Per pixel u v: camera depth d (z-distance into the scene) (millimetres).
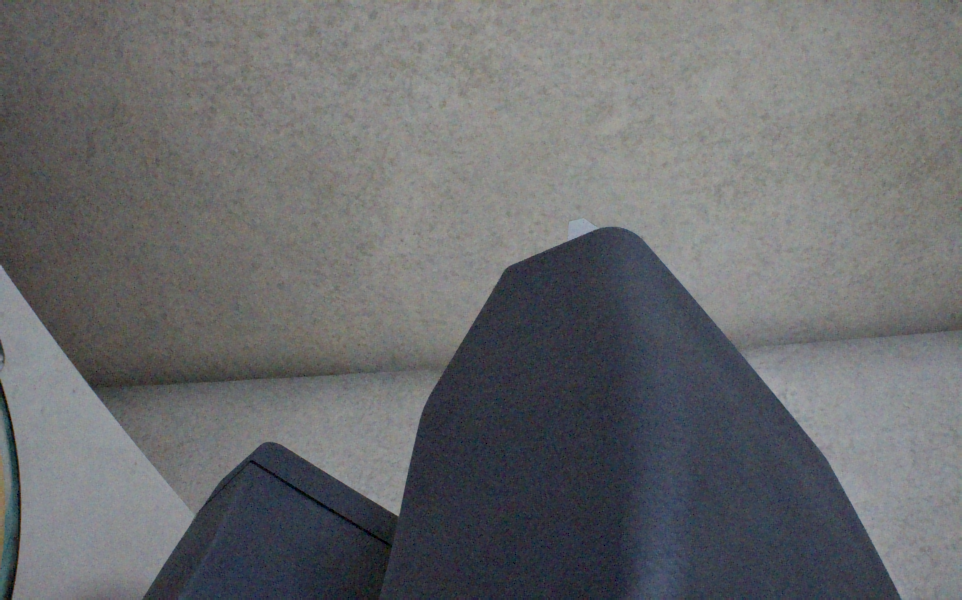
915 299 545
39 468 260
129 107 478
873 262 523
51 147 505
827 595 57
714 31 413
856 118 442
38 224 560
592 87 447
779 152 467
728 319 578
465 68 445
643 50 426
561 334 65
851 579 67
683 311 72
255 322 623
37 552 253
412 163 498
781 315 570
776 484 60
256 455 108
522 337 70
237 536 94
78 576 274
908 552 442
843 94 431
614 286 66
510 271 86
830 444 516
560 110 461
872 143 453
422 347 628
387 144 488
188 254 572
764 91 437
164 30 436
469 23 424
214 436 635
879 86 424
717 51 422
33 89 470
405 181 509
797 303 559
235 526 95
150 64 454
